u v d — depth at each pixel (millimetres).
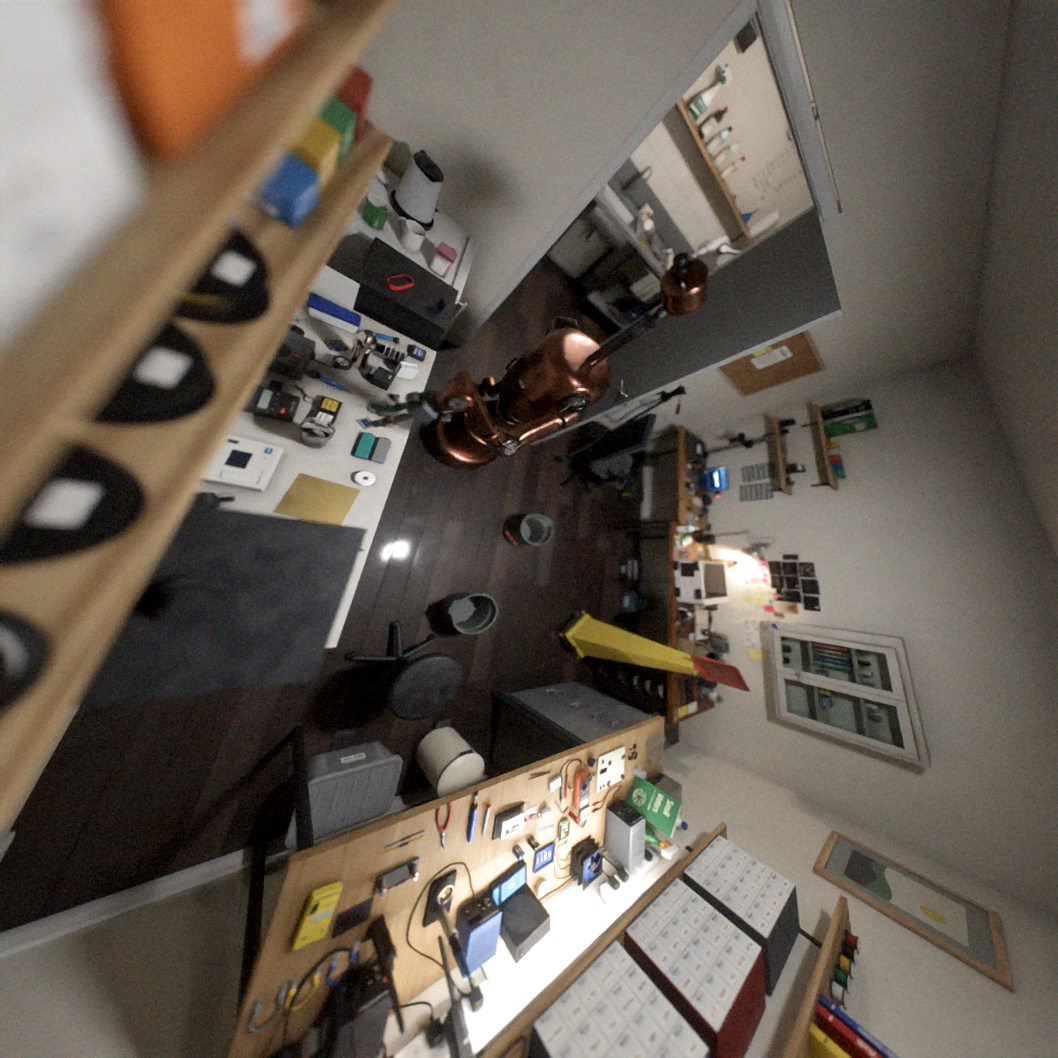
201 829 1240
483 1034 848
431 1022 832
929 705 1738
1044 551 1629
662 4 914
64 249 175
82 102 155
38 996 846
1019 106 942
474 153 1279
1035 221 1014
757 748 2215
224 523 558
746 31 1878
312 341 1007
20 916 987
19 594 326
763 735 2213
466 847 1061
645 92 1080
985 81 997
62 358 177
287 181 502
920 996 1015
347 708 1597
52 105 145
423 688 1332
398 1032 839
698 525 2850
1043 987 1070
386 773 1452
